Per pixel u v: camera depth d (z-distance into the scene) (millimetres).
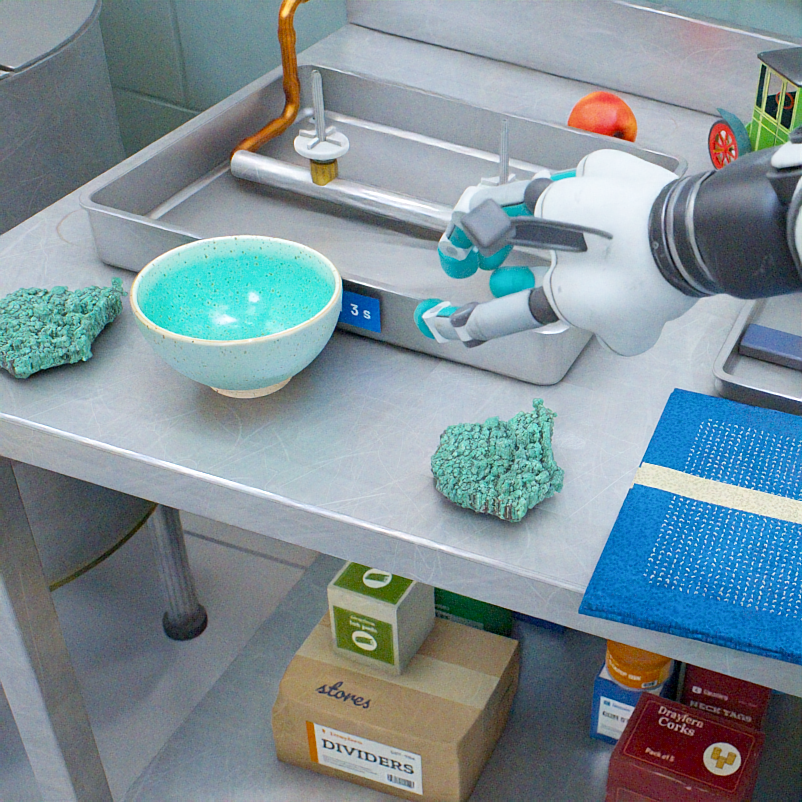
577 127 1136
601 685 1388
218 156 1045
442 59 1310
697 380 928
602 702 1404
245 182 1041
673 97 1300
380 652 1319
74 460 792
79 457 789
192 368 778
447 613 1453
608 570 745
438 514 776
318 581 1574
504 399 876
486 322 606
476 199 618
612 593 731
